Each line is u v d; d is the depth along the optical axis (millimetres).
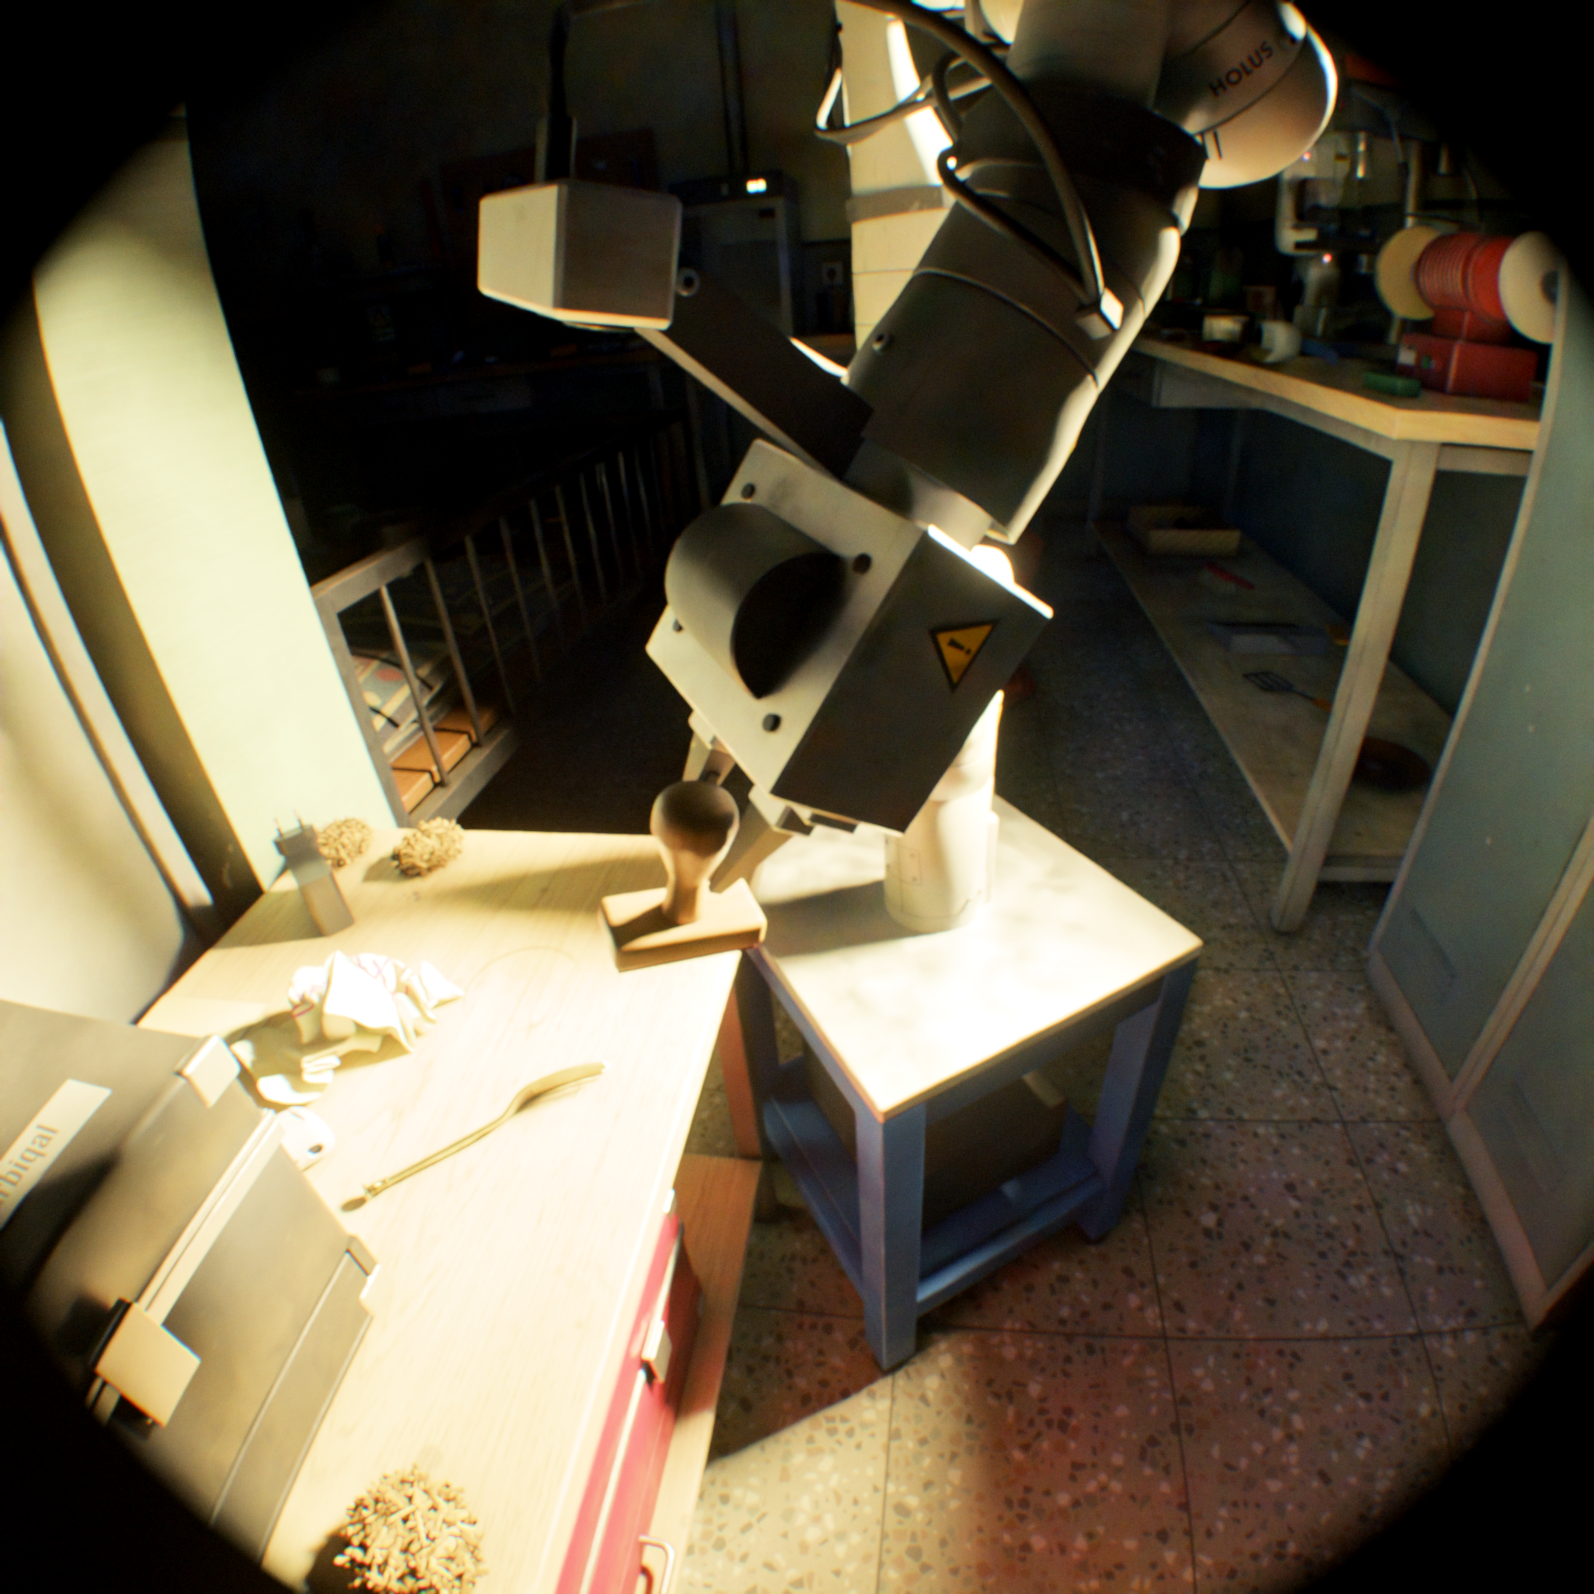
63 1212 233
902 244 450
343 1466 330
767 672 243
